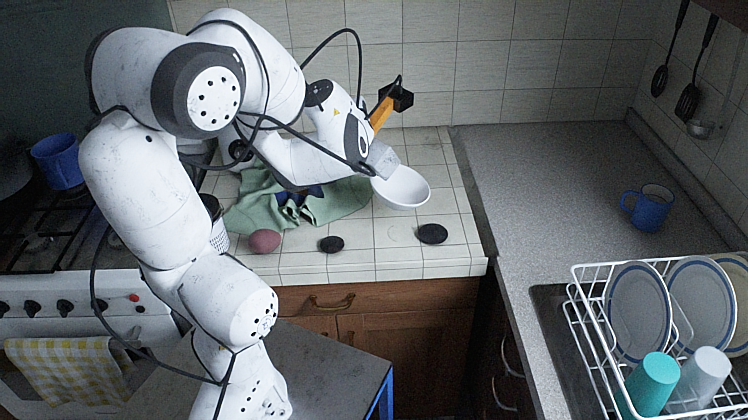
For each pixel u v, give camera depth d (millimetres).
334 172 851
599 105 1515
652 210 1082
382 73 1418
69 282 1043
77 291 1049
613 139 1456
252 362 793
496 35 1355
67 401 1253
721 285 753
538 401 817
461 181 1306
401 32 1339
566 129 1507
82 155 487
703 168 1185
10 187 1247
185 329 1224
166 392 932
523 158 1385
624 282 848
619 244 1100
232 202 1261
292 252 1111
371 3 1283
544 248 1098
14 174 1251
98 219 1229
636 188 1263
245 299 635
